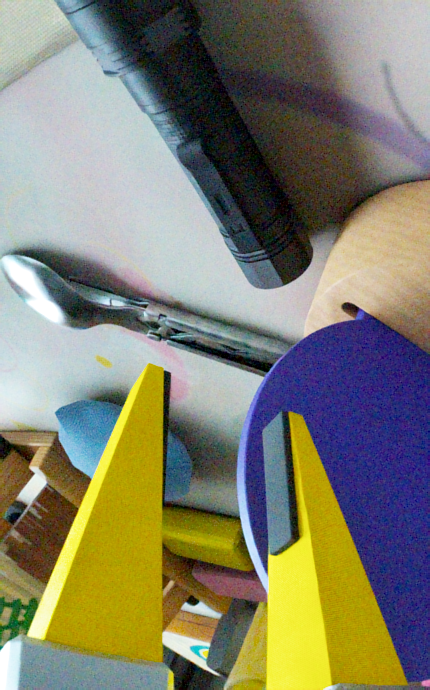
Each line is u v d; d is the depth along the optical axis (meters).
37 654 0.077
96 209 0.290
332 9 0.176
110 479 0.108
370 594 0.118
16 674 0.074
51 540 0.577
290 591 0.121
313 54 0.192
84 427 0.424
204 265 0.295
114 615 0.090
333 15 0.177
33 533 0.564
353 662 0.104
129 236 0.297
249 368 0.330
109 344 0.381
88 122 0.249
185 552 0.554
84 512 0.109
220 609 0.668
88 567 0.094
